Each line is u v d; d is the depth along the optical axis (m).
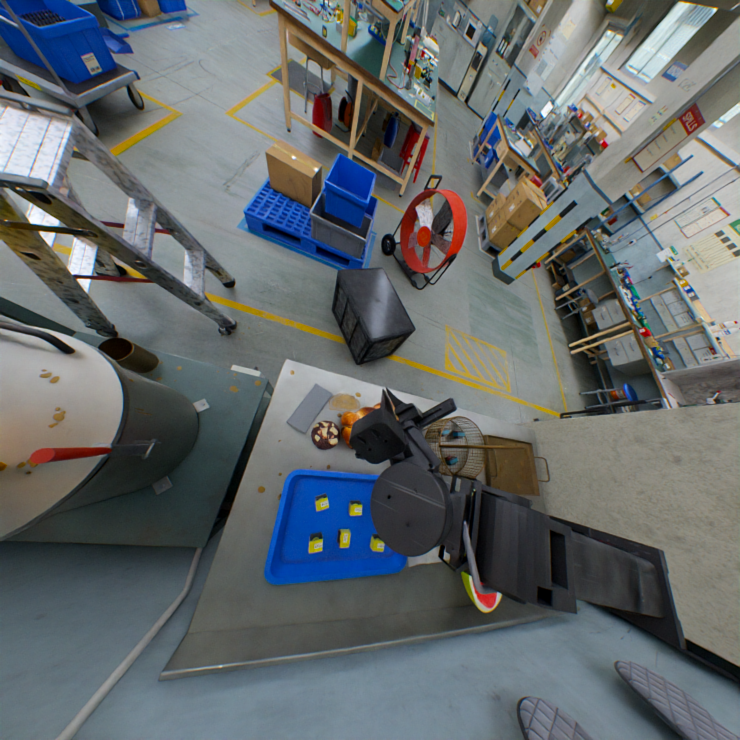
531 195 2.442
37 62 1.117
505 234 2.742
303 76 2.668
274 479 0.465
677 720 0.307
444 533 0.118
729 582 0.451
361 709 0.306
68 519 0.467
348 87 2.779
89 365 0.335
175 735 0.245
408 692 0.340
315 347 1.451
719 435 0.514
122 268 1.093
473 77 5.421
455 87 5.553
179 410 0.530
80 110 1.203
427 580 0.520
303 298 1.540
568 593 0.126
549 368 2.634
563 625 0.560
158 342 1.097
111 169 0.699
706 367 1.893
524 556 0.126
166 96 1.660
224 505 0.992
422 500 0.128
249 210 1.471
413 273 2.094
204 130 1.699
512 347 2.437
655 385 2.492
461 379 1.913
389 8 1.418
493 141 4.311
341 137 2.515
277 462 0.478
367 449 0.177
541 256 2.453
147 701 0.271
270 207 1.528
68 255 1.057
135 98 1.459
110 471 0.356
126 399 0.347
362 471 0.546
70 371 0.322
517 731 0.307
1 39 1.276
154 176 1.389
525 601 0.127
